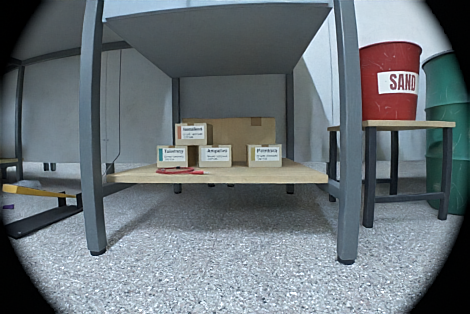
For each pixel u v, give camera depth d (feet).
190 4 1.473
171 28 1.759
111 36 3.508
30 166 7.790
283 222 2.322
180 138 2.401
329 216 2.454
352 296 1.101
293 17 1.610
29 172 6.075
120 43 3.696
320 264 1.471
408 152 3.606
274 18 1.633
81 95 1.532
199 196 3.495
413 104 2.149
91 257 1.538
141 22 1.629
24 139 4.143
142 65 3.896
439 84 2.221
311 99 3.705
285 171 1.999
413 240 1.671
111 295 1.129
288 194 3.549
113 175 1.869
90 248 1.568
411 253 1.466
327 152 3.714
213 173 1.928
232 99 3.800
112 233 2.016
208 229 2.164
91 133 1.542
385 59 2.122
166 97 3.882
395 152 2.932
